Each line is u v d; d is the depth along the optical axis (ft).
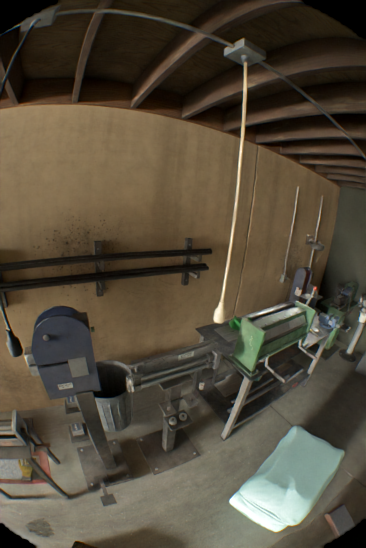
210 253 5.983
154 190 5.105
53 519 2.235
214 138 5.292
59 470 3.753
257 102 3.936
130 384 3.291
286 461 3.260
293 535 2.003
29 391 5.164
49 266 4.511
